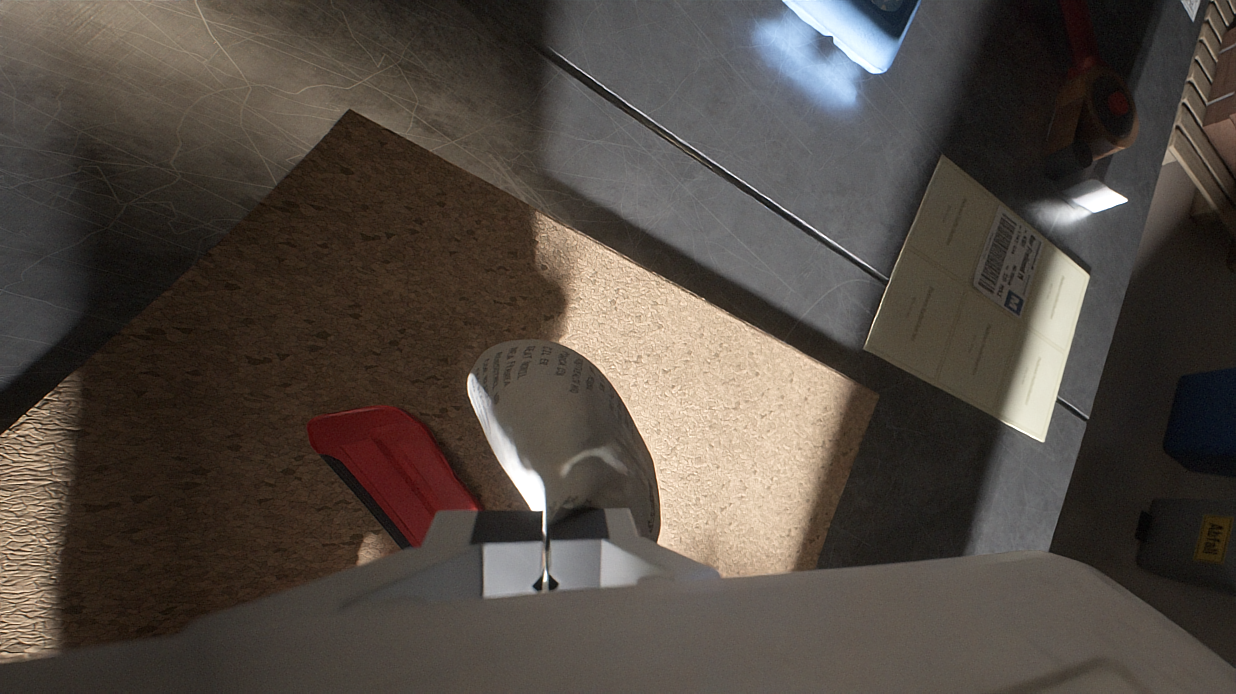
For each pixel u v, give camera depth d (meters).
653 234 0.365
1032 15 0.607
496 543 0.081
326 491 0.267
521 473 0.108
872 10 0.399
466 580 0.077
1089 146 0.643
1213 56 2.210
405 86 0.283
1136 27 0.749
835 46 0.448
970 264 0.562
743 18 0.395
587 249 0.336
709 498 0.400
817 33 0.436
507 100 0.308
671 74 0.365
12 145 0.227
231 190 0.253
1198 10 0.870
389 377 0.278
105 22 0.238
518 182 0.312
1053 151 0.606
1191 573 1.917
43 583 0.230
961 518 0.569
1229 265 2.536
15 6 0.228
